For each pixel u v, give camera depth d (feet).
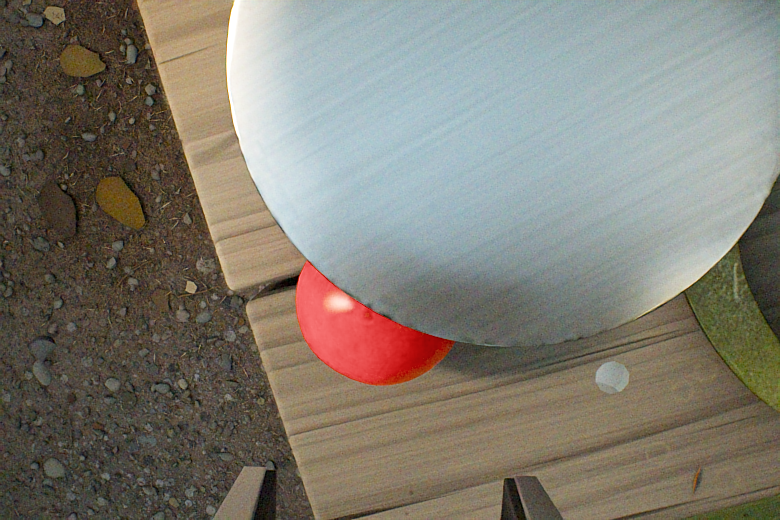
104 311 3.925
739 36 0.506
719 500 1.142
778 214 1.077
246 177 1.133
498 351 1.138
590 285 0.537
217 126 1.126
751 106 0.511
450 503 1.177
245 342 3.885
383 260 0.547
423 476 1.174
